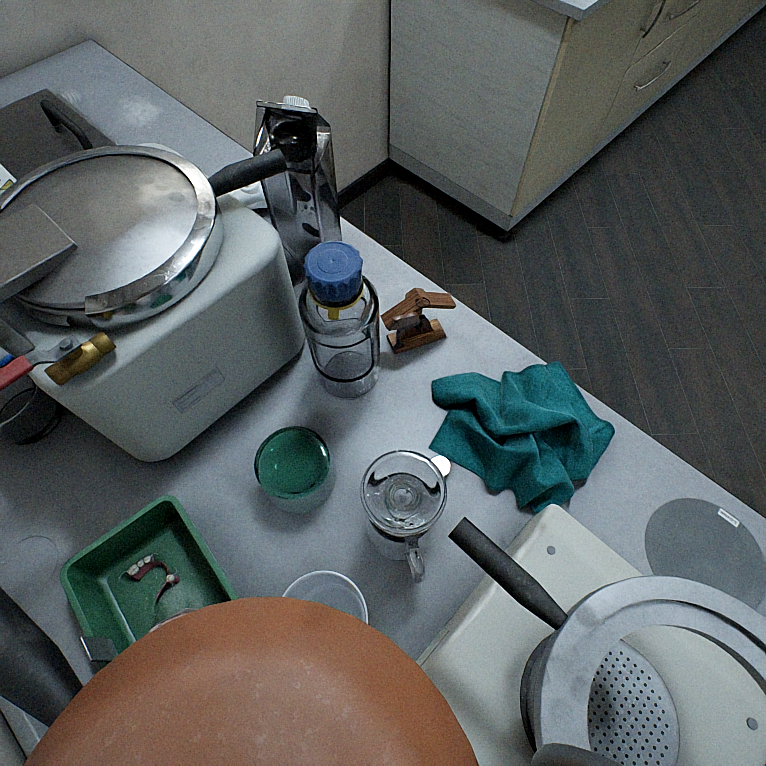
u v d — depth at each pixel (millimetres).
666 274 1810
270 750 132
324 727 135
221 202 497
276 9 1274
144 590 496
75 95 917
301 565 511
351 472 559
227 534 526
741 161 2117
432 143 1780
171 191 453
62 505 542
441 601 493
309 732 134
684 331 1686
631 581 264
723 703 344
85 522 533
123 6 1024
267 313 515
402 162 1964
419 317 615
